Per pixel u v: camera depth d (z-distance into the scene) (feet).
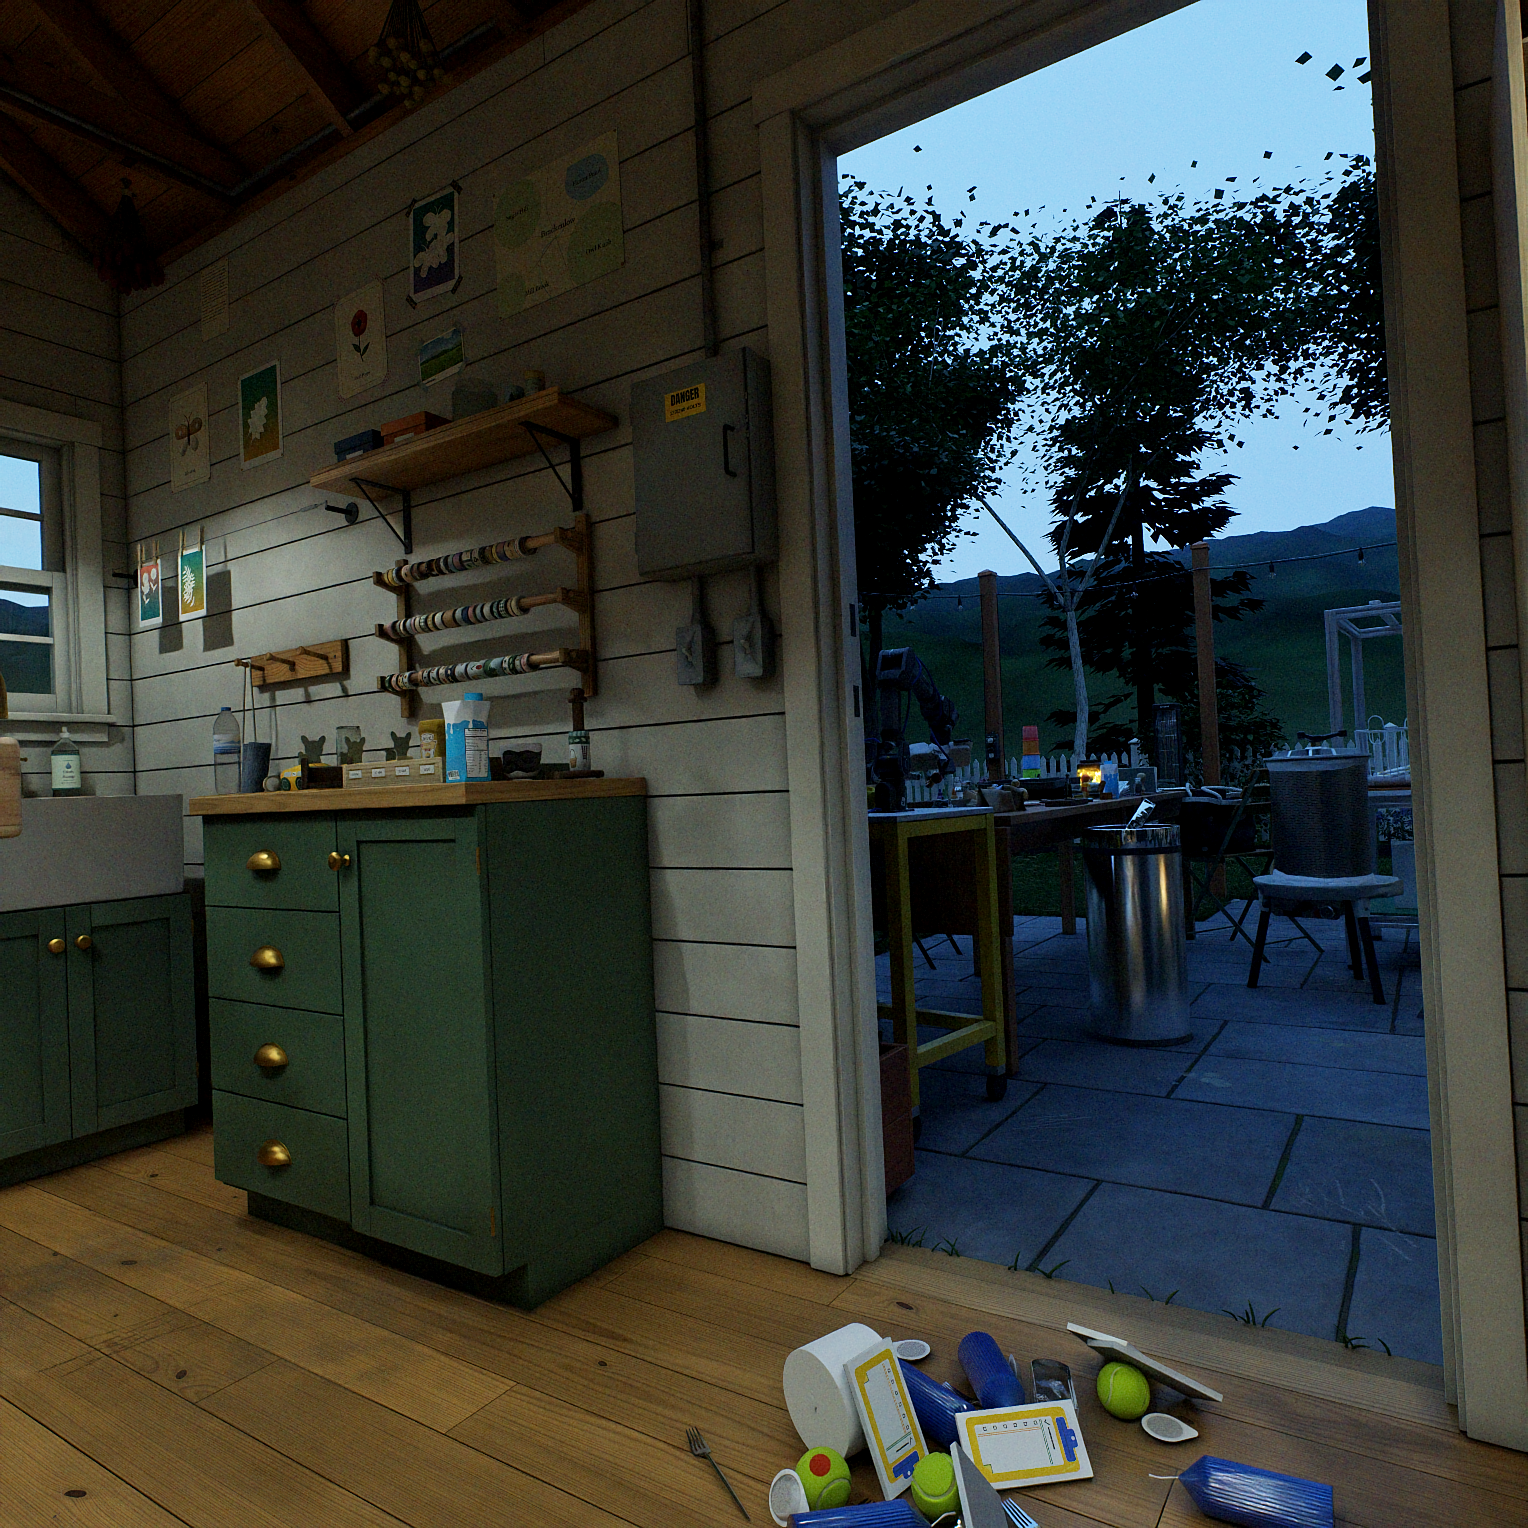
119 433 10.282
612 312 6.712
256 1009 6.598
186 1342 5.400
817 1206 5.862
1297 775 12.245
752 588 6.026
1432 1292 5.340
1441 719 4.198
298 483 8.665
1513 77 3.214
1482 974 4.130
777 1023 6.113
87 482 9.970
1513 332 3.530
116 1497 4.198
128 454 10.260
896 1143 6.775
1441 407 4.188
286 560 8.773
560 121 6.953
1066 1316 5.231
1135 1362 4.395
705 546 5.909
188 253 9.598
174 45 8.404
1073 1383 4.685
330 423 8.409
